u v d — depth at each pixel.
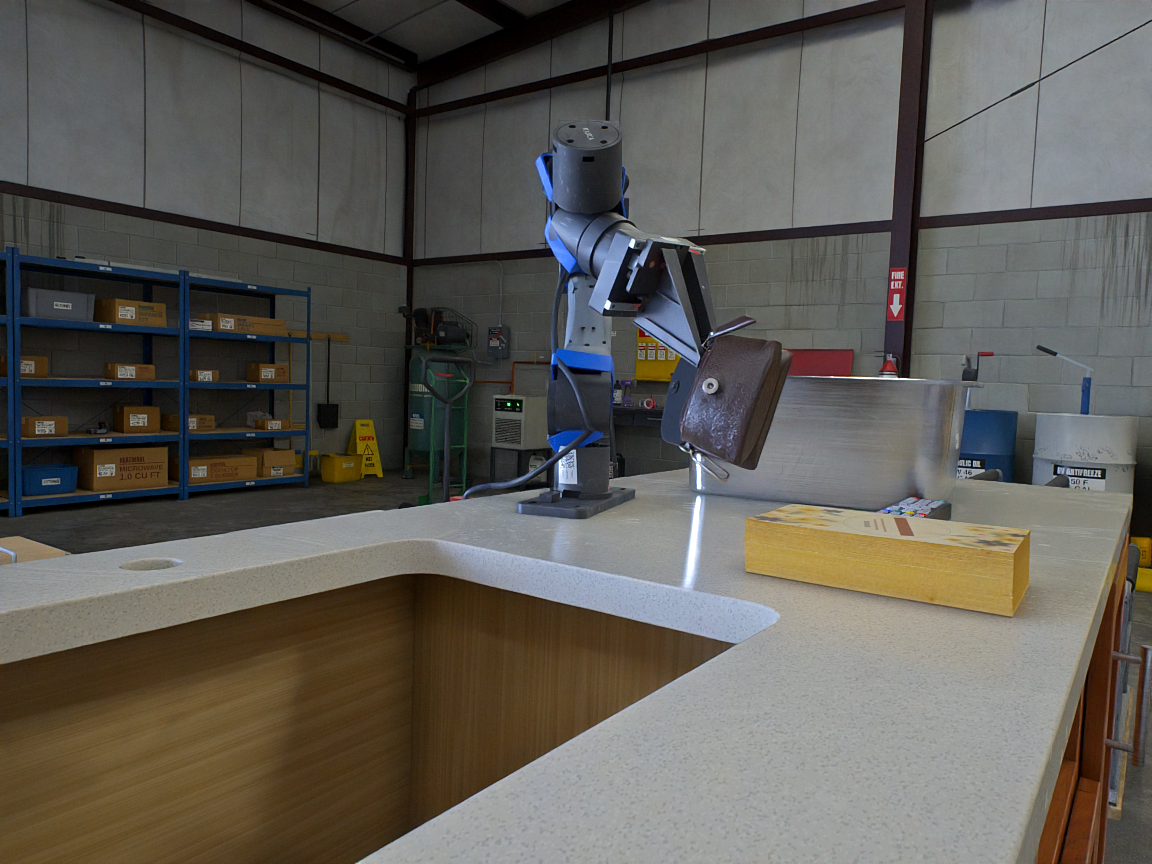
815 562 0.570
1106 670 0.854
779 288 7.008
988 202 6.204
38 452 6.543
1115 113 5.696
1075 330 5.753
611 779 0.282
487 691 0.794
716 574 0.593
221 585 0.549
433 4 8.331
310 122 8.572
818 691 0.371
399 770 0.850
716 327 0.700
